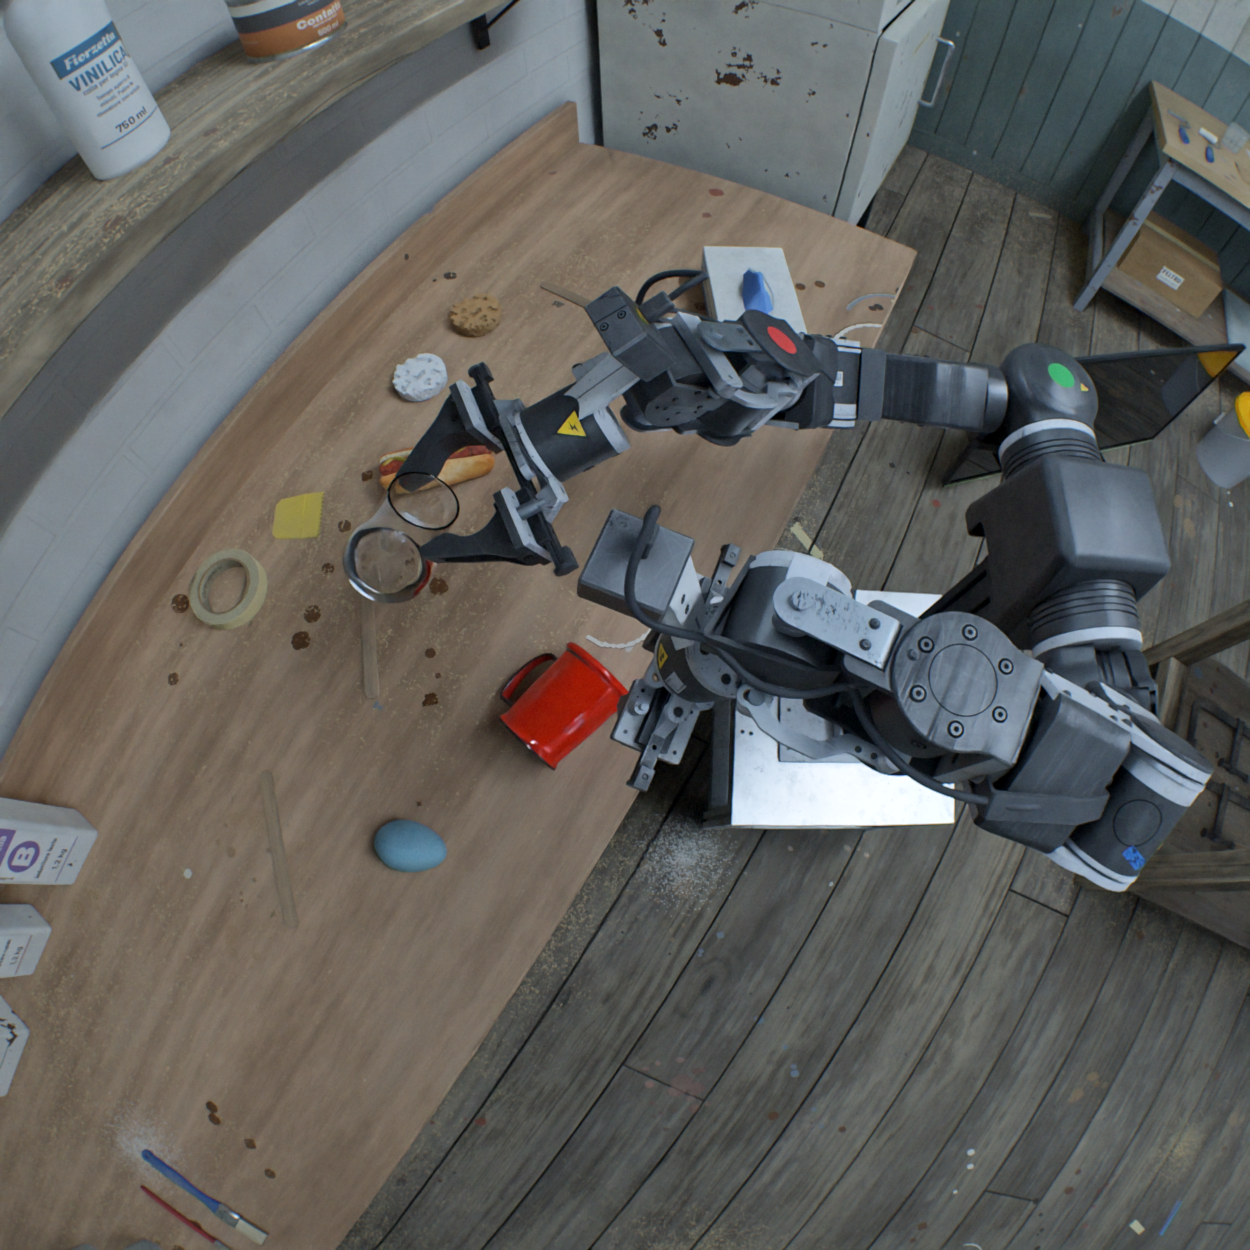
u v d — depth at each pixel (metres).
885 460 1.876
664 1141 1.301
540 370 0.946
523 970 0.686
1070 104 1.811
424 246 0.972
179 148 0.393
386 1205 1.239
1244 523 1.775
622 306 0.349
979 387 0.535
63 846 0.677
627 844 1.560
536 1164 1.287
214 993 0.674
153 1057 0.640
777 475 0.875
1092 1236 1.040
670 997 1.431
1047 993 1.357
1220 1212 0.954
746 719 1.177
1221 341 1.847
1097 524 0.446
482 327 0.956
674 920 1.494
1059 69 1.699
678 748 0.435
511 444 0.429
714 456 0.887
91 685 0.780
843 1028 1.379
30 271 0.357
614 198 1.080
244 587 0.851
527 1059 1.388
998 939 1.422
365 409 0.938
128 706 0.801
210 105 0.418
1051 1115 1.227
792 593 0.294
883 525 1.807
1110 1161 1.137
